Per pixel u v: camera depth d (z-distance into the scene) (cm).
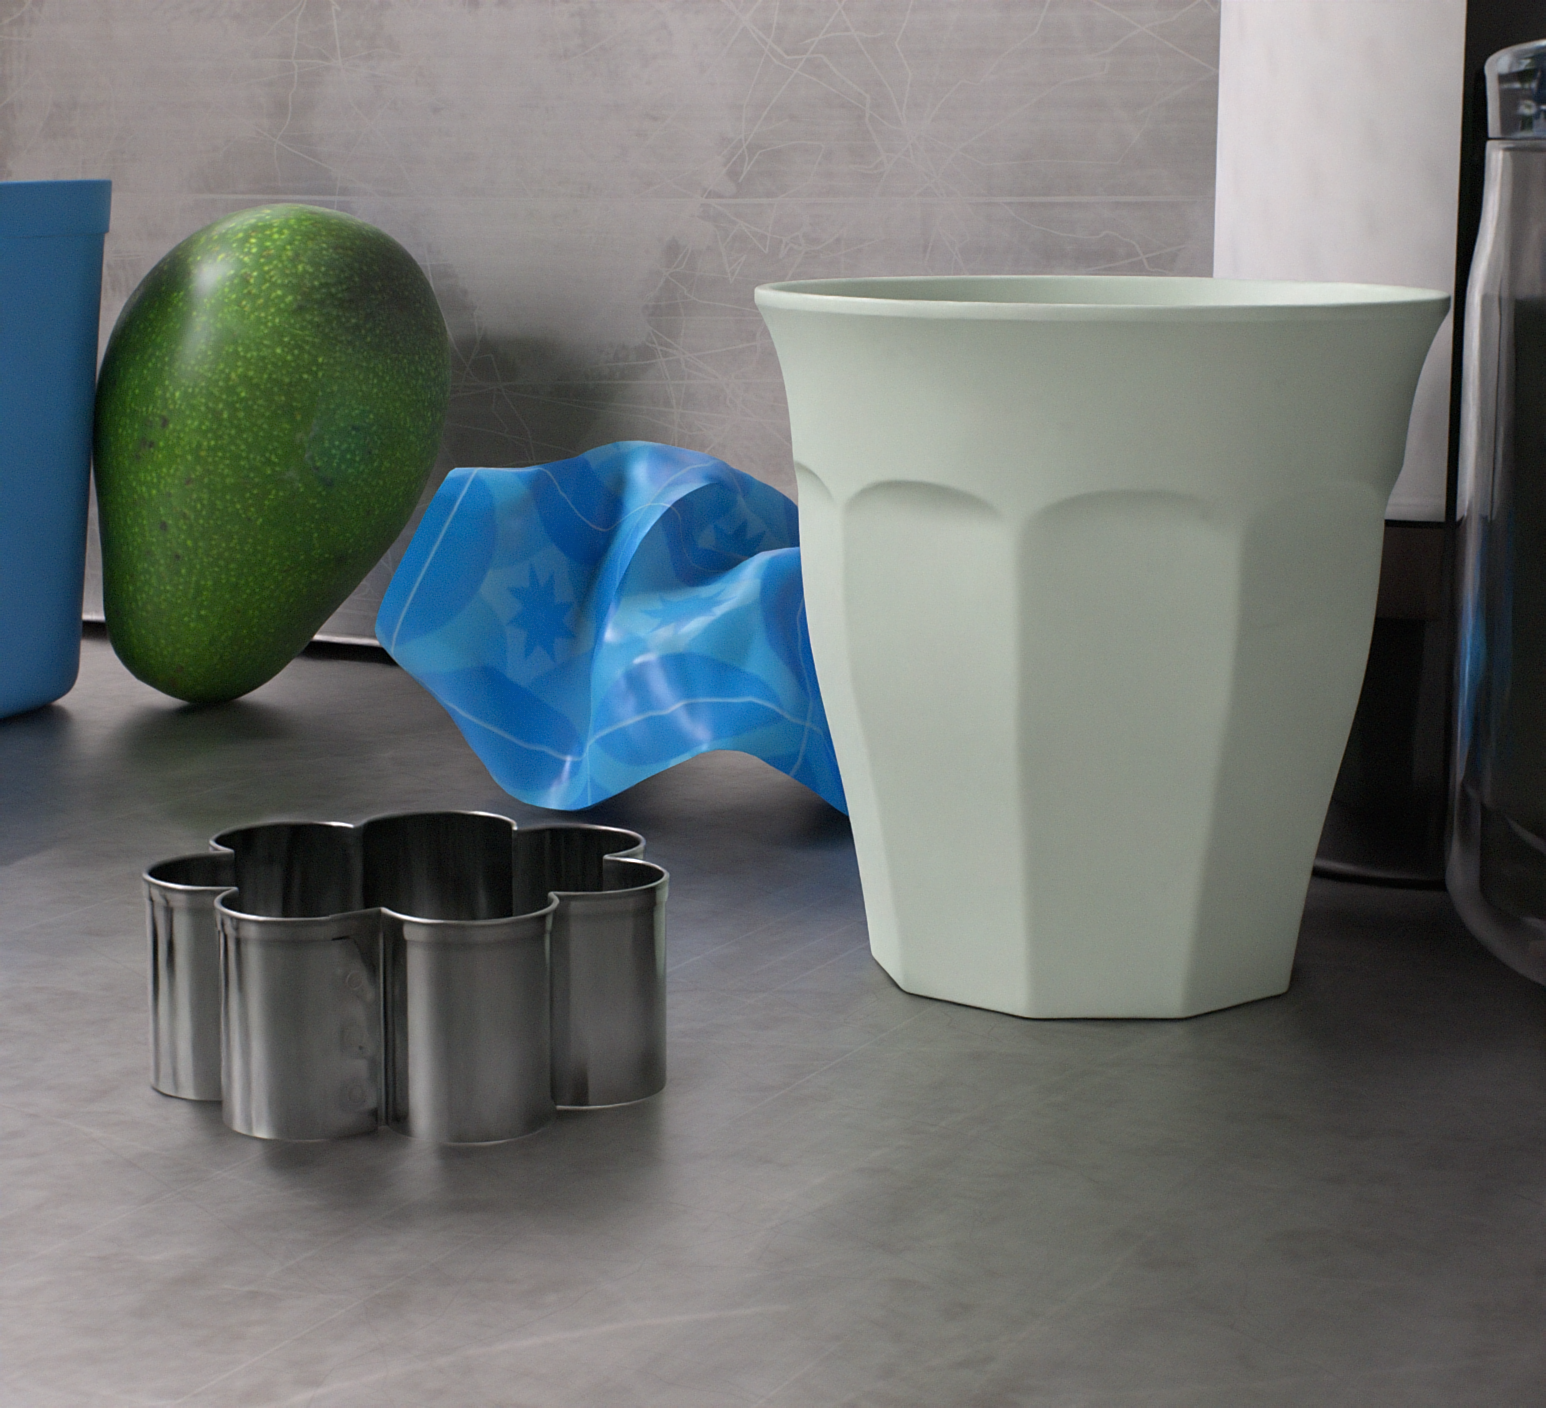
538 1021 35.5
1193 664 38.8
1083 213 59.4
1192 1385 28.5
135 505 60.3
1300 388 38.2
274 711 62.2
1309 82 46.6
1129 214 59.0
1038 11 59.2
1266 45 47.2
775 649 51.0
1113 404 37.8
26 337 59.0
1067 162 59.4
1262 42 47.3
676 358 63.7
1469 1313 30.3
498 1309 30.3
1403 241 46.0
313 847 40.0
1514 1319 30.2
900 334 38.3
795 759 50.4
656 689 50.8
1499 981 42.5
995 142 60.0
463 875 40.8
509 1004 35.2
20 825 51.6
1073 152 59.3
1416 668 46.9
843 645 40.6
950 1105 36.8
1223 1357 29.2
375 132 66.0
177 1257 31.6
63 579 60.7
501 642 52.5
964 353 38.0
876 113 61.0
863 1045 39.3
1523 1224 32.9
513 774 52.4
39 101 69.8
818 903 46.6
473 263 65.4
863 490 39.6
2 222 58.2
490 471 53.3
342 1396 28.2
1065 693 38.9
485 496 52.8
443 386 61.7
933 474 38.8
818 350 39.6
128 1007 40.8
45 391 59.5
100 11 68.7
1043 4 59.1
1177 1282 31.1
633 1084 36.8
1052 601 38.6
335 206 66.7
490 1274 31.2
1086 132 59.1
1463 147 45.6
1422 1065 38.5
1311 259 46.9
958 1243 32.2
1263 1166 34.7
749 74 62.0
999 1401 28.1
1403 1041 39.6
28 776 55.6
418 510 66.9
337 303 59.6
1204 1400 28.2
